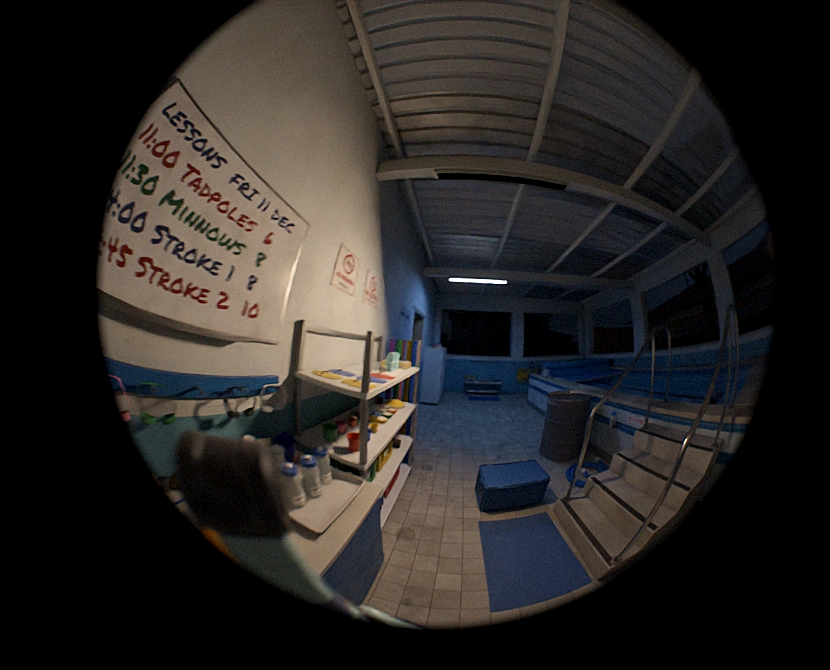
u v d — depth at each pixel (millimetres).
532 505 786
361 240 1426
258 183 459
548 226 2495
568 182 1287
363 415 653
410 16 331
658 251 2088
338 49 453
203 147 161
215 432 220
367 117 1121
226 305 395
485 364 5697
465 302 6375
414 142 1562
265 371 561
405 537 525
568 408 1621
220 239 350
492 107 1073
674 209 1116
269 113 362
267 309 597
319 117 658
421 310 3985
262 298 570
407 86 947
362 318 1516
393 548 400
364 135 1164
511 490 889
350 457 609
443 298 6496
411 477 1337
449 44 572
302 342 786
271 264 611
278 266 652
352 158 1099
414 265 3206
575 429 1479
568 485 904
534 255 3431
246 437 312
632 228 1928
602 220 1897
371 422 1073
